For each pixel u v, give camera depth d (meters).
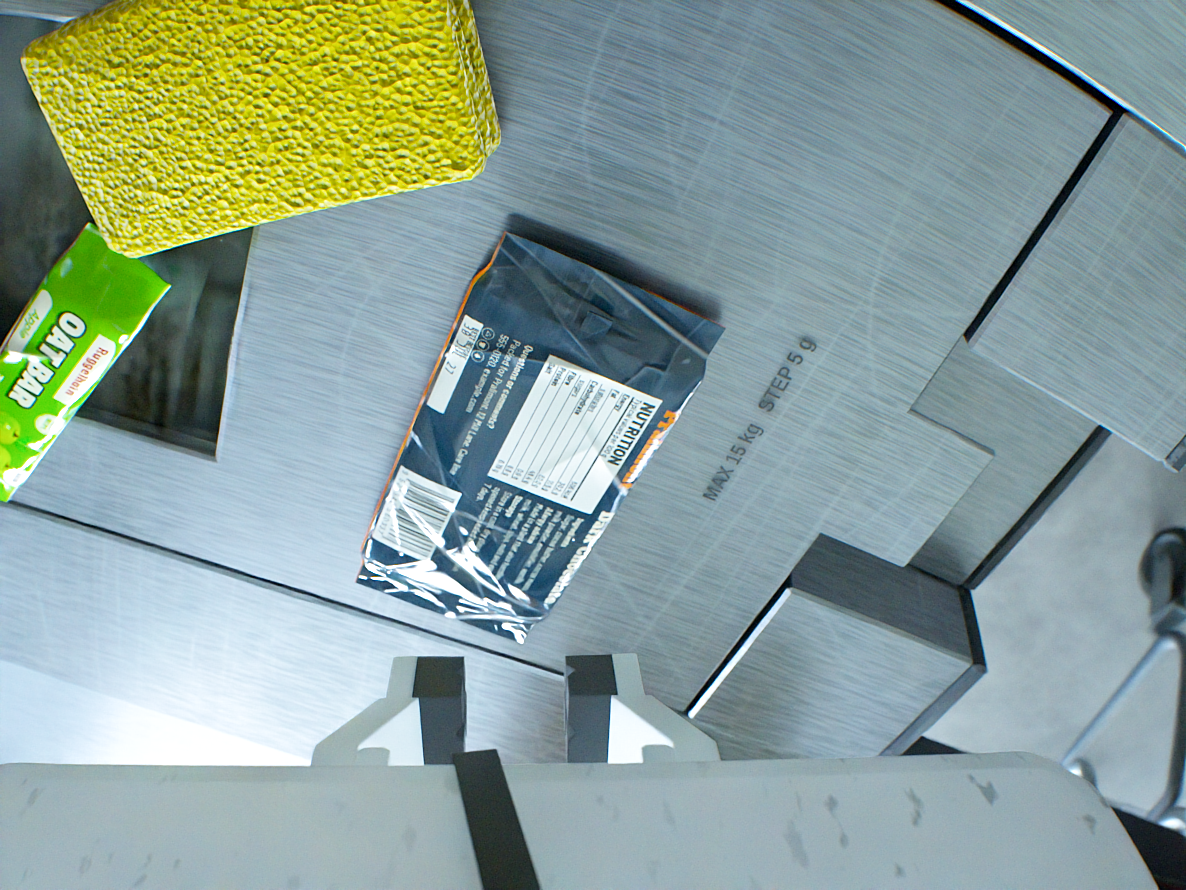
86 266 0.262
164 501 0.350
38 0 0.204
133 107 0.210
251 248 0.266
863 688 0.373
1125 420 0.259
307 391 0.305
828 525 0.315
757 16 0.194
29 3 0.205
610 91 0.217
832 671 0.368
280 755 0.487
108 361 0.285
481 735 0.433
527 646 0.384
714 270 0.252
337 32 0.192
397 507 0.324
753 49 0.201
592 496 0.308
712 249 0.247
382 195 0.226
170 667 0.429
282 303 0.280
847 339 0.261
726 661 0.380
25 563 0.388
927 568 0.372
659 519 0.325
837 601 0.345
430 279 0.268
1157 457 0.265
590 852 0.144
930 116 0.204
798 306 0.256
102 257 0.261
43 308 0.268
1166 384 0.245
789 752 0.412
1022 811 0.146
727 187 0.232
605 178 0.236
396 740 0.189
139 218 0.235
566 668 0.202
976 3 0.178
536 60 0.213
